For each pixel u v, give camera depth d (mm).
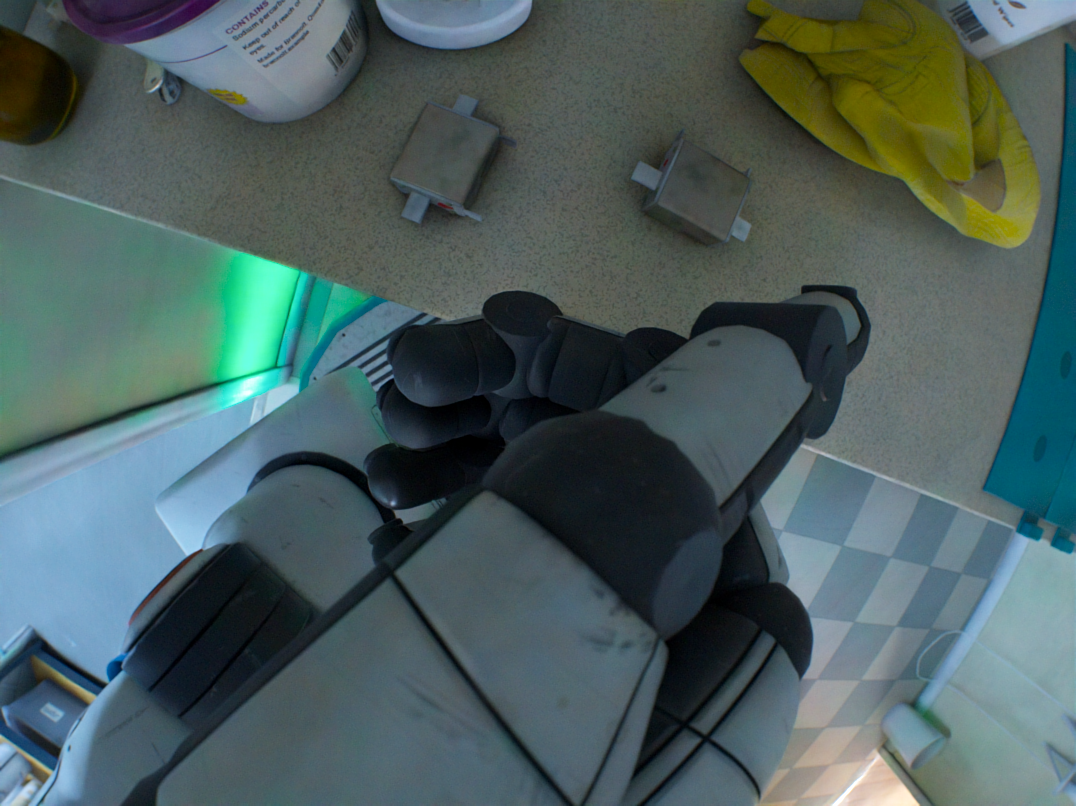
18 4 176
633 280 276
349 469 401
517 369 111
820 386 69
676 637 55
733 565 67
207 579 210
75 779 137
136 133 230
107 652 1270
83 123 221
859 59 208
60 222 333
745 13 248
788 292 285
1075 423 334
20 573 1182
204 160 240
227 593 215
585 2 242
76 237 364
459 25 218
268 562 290
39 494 1138
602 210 268
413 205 243
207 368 757
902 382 305
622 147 261
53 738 960
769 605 62
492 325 106
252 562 251
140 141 231
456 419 121
